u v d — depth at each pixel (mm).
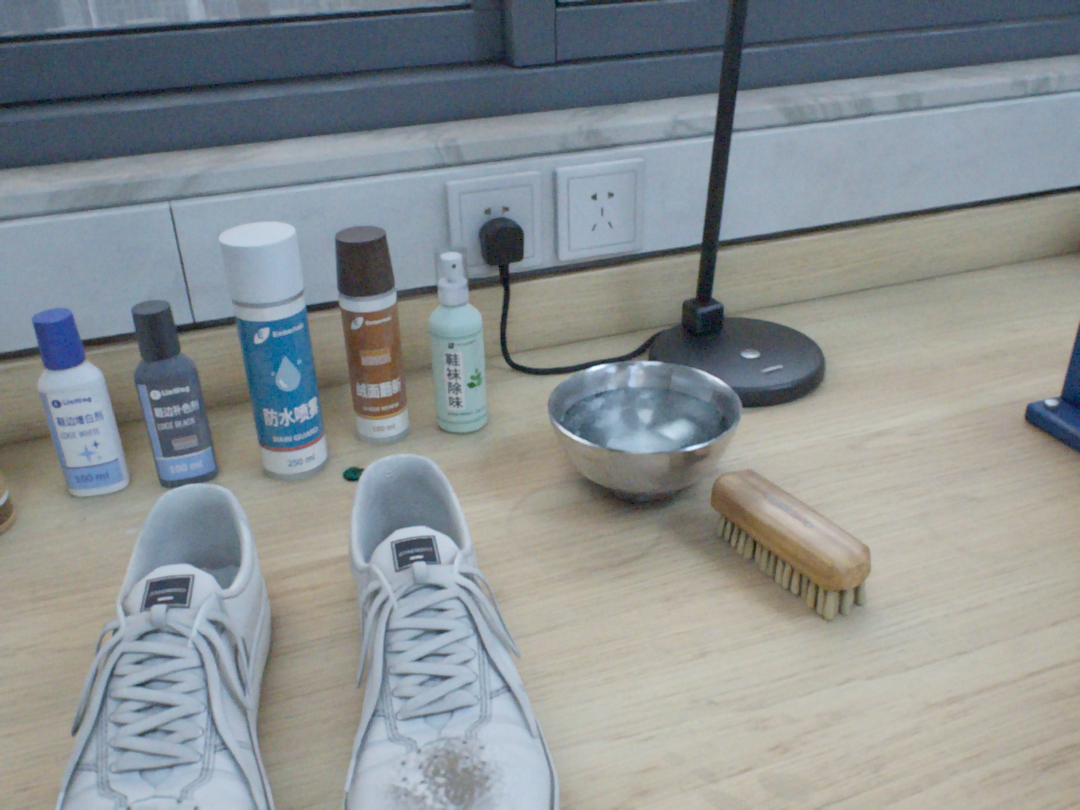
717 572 653
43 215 777
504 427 828
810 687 561
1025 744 521
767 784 503
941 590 632
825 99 970
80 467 738
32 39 827
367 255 736
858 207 1018
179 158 829
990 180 1062
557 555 674
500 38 954
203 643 485
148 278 805
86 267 785
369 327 760
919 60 1072
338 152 832
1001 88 1033
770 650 588
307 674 580
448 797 436
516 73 927
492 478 760
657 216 942
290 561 675
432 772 447
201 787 443
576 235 910
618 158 901
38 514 733
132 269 798
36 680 582
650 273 965
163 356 710
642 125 912
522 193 873
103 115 823
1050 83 1053
